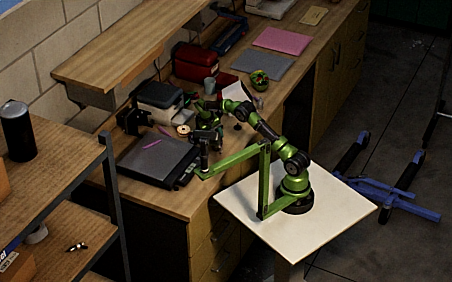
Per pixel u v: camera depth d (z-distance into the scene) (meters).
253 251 4.017
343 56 4.636
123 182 3.149
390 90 5.297
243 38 4.156
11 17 2.613
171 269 3.269
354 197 3.031
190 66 3.727
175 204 3.032
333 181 3.115
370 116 5.038
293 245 2.812
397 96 5.233
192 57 3.687
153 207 3.047
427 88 5.313
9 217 2.269
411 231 4.128
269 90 3.718
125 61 2.972
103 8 3.136
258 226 2.899
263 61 3.920
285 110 4.278
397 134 4.867
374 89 5.310
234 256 3.719
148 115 3.487
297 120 4.423
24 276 2.554
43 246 2.736
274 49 4.035
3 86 2.682
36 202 2.323
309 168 3.187
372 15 6.149
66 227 2.817
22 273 2.537
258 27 4.259
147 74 3.668
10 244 2.198
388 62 5.612
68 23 2.939
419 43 5.841
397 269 3.898
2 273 2.499
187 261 3.177
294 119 4.204
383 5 5.969
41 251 2.715
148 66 3.654
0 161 2.265
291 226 2.897
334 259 3.962
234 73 3.854
